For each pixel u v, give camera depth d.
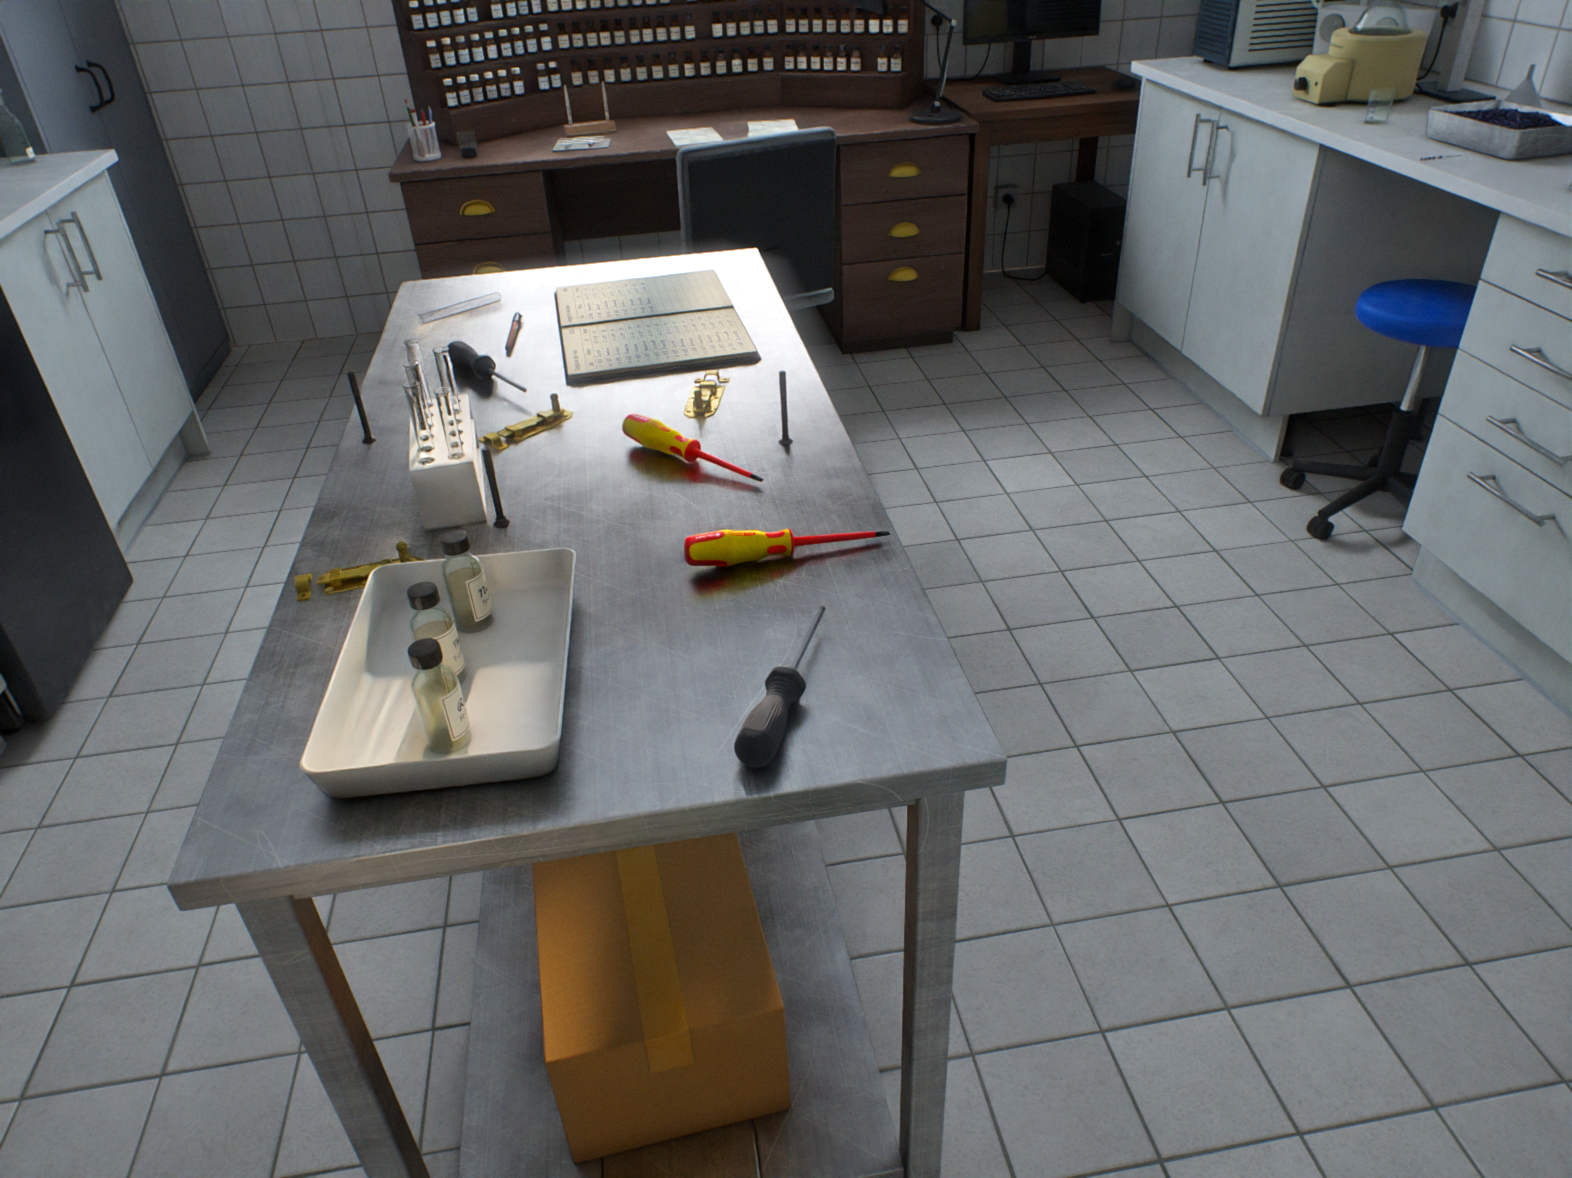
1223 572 2.641
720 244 2.810
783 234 2.868
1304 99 2.747
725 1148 1.277
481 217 3.369
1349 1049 1.604
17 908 1.939
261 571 2.844
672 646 1.018
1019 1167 1.483
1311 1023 1.641
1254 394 3.001
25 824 2.112
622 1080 1.203
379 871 0.829
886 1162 1.255
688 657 1.003
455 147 3.478
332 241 4.065
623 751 0.901
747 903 1.320
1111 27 4.102
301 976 0.913
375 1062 1.029
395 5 3.425
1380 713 2.200
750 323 1.703
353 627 0.998
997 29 3.862
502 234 3.407
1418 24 2.847
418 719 0.941
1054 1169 1.479
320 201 3.984
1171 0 4.084
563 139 3.504
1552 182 2.073
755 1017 1.198
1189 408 3.392
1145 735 2.180
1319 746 2.130
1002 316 4.113
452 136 3.488
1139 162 3.478
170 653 2.559
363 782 0.852
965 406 3.477
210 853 0.828
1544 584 2.100
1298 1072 1.578
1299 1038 1.622
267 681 1.001
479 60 3.501
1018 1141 1.513
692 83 3.715
